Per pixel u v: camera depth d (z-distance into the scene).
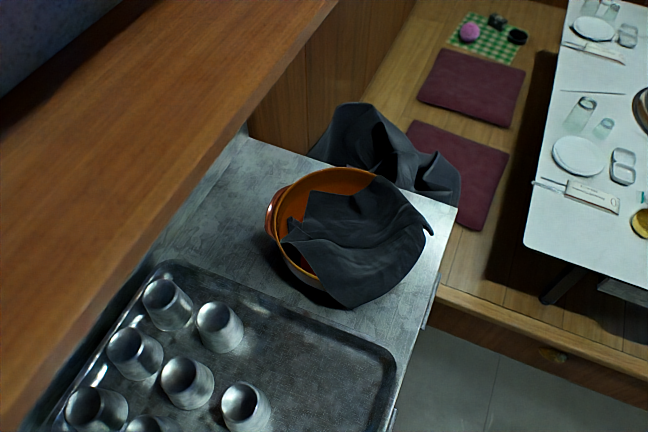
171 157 0.397
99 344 0.717
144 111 0.431
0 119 0.423
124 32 0.504
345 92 1.677
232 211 0.871
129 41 0.495
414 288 0.783
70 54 0.481
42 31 0.461
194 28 0.510
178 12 0.528
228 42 0.495
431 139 1.747
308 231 0.826
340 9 1.309
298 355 0.711
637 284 1.067
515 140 1.814
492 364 1.592
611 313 1.391
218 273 0.794
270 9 0.534
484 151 1.719
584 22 1.692
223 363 0.701
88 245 0.345
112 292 0.342
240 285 0.758
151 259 0.780
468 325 1.530
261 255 0.816
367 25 1.643
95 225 0.355
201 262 0.806
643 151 1.319
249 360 0.705
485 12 2.348
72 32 0.496
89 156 0.397
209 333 0.655
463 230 1.562
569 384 1.553
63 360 0.313
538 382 1.556
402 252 0.725
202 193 0.873
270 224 0.762
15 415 0.284
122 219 0.359
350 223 0.842
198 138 0.411
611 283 1.118
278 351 0.714
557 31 2.264
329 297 0.772
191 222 0.855
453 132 1.834
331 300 0.768
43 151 0.400
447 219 0.868
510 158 1.758
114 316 0.731
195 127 0.419
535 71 2.072
